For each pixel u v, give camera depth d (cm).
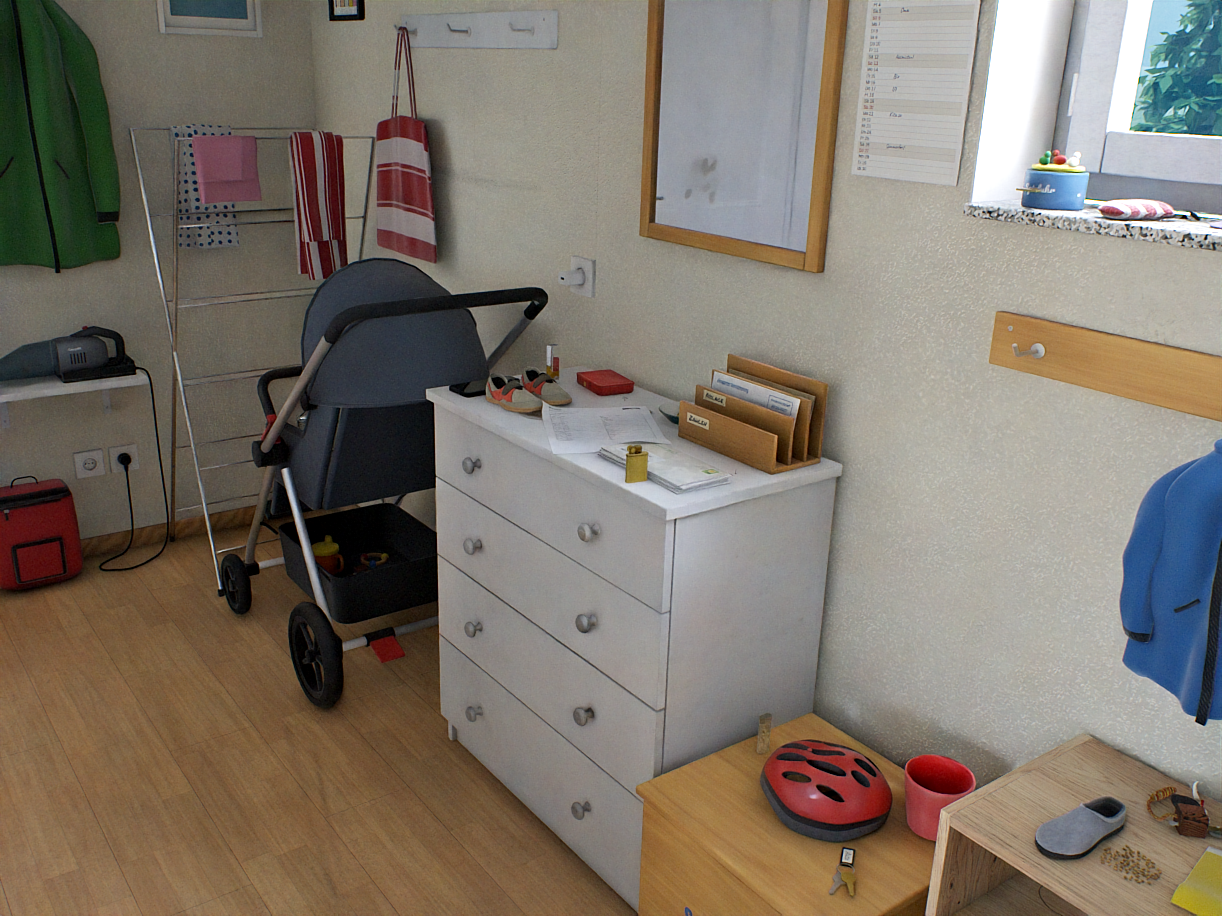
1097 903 133.4
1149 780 157.2
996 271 168.4
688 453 201.1
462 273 299.5
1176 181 162.4
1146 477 155.0
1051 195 160.8
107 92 321.5
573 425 214.7
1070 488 164.7
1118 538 159.9
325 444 264.1
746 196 206.5
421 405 268.6
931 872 167.6
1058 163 164.7
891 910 160.4
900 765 201.6
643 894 192.1
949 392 179.0
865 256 188.1
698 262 222.3
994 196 172.5
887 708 201.8
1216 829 145.5
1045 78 171.6
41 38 295.2
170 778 247.0
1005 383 170.5
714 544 186.0
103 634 307.2
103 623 313.1
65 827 230.5
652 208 228.8
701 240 217.1
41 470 339.9
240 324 363.0
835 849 171.9
